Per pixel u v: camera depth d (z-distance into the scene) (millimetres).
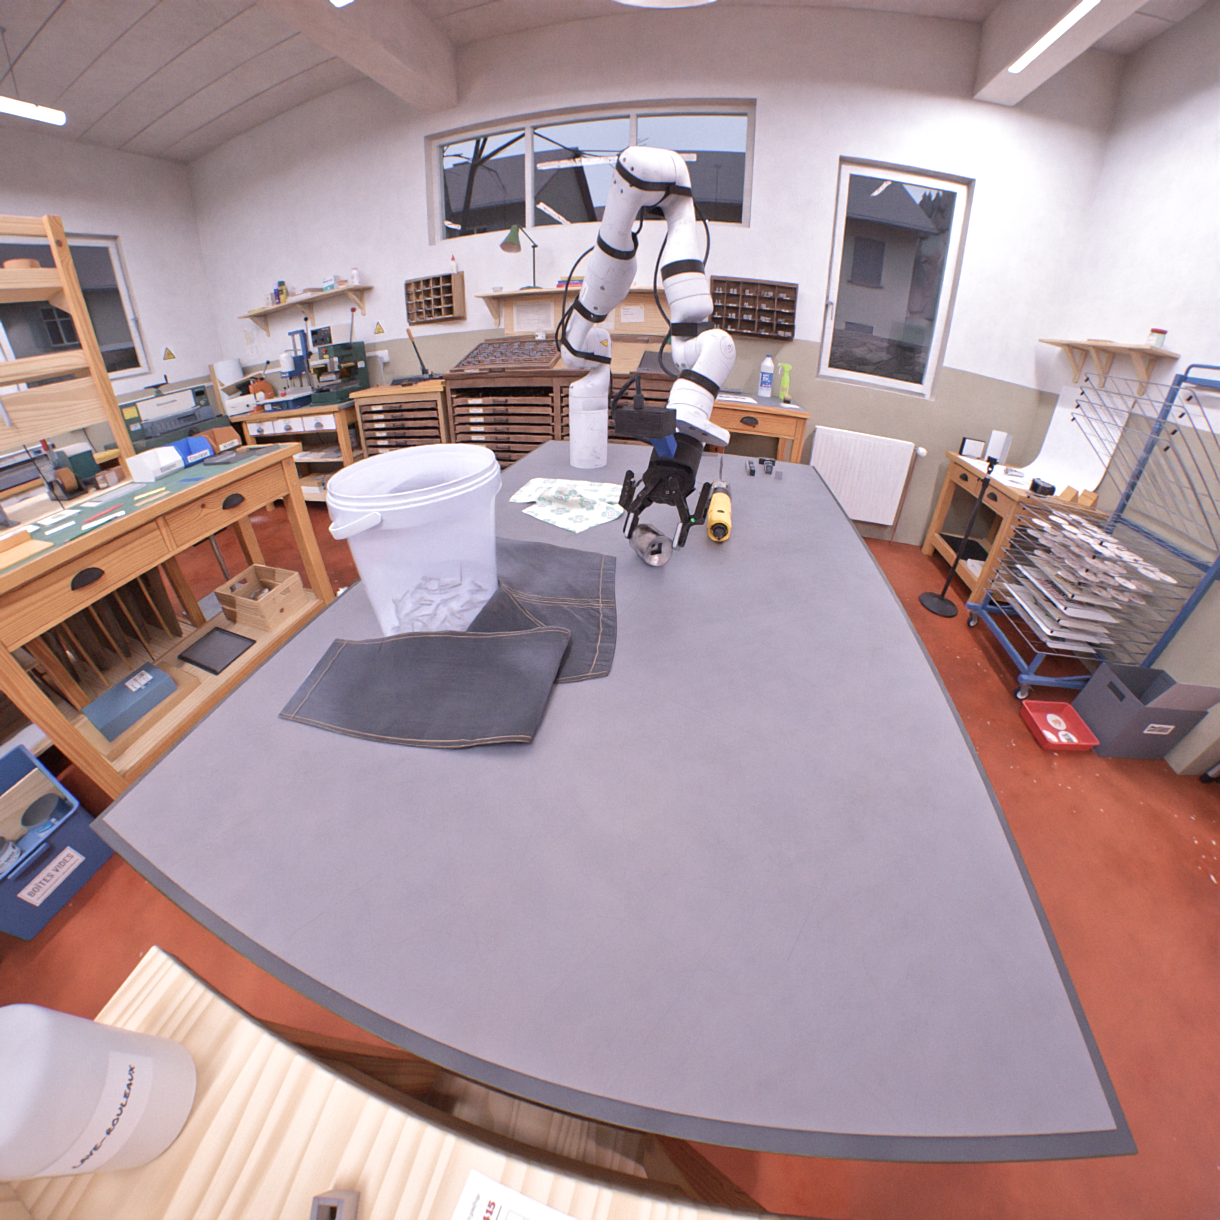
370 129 2054
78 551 760
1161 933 647
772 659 465
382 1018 177
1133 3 592
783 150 1788
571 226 2350
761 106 1677
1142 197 1128
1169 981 553
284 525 3011
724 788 329
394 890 246
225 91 1613
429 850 275
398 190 2282
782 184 1897
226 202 2429
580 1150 424
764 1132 135
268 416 2757
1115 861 847
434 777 331
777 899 247
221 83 1534
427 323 2786
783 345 2411
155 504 963
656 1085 157
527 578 596
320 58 1577
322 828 277
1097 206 1388
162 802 265
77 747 777
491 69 1779
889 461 2529
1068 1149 99
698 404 618
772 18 1392
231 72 1475
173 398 2461
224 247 2652
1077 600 1405
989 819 274
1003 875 233
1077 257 1585
